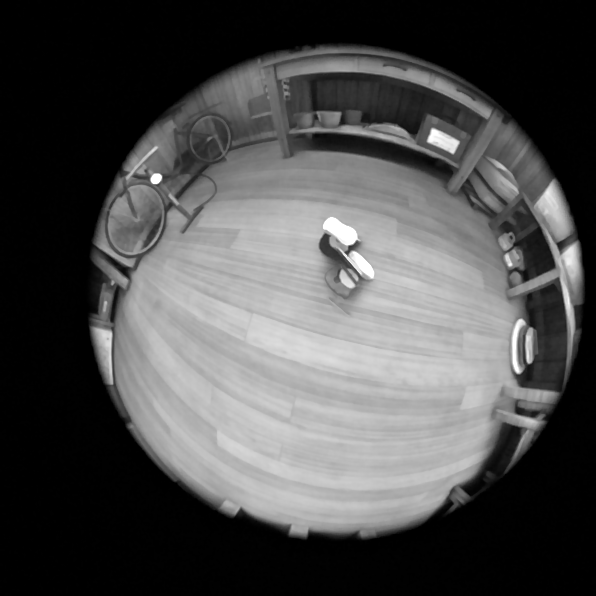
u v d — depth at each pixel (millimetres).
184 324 468
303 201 662
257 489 220
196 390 382
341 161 810
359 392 421
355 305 509
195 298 507
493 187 495
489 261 588
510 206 436
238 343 461
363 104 601
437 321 491
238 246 584
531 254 483
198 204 726
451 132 380
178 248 602
